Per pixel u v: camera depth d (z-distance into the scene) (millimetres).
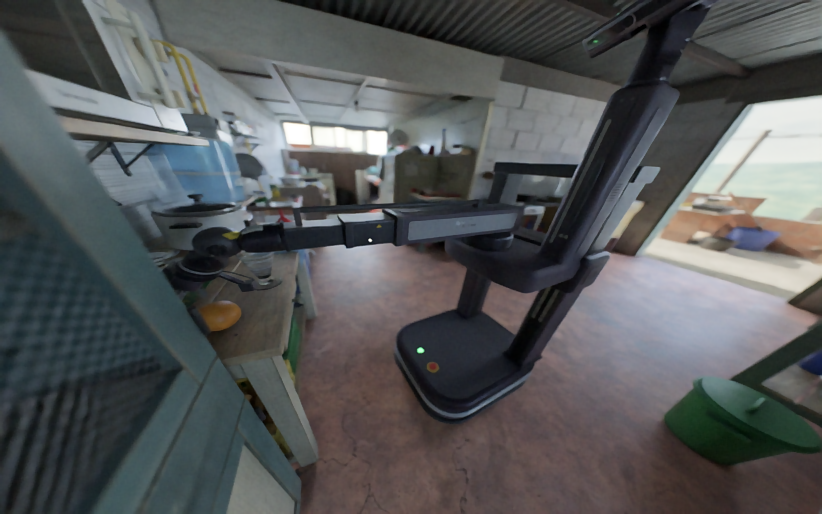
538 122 2175
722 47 1583
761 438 689
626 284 2085
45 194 151
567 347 1317
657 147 2470
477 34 1538
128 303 202
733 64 1765
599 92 2228
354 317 1485
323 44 1328
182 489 229
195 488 247
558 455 820
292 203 1923
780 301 1916
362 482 728
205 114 1250
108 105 329
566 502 705
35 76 244
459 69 1641
